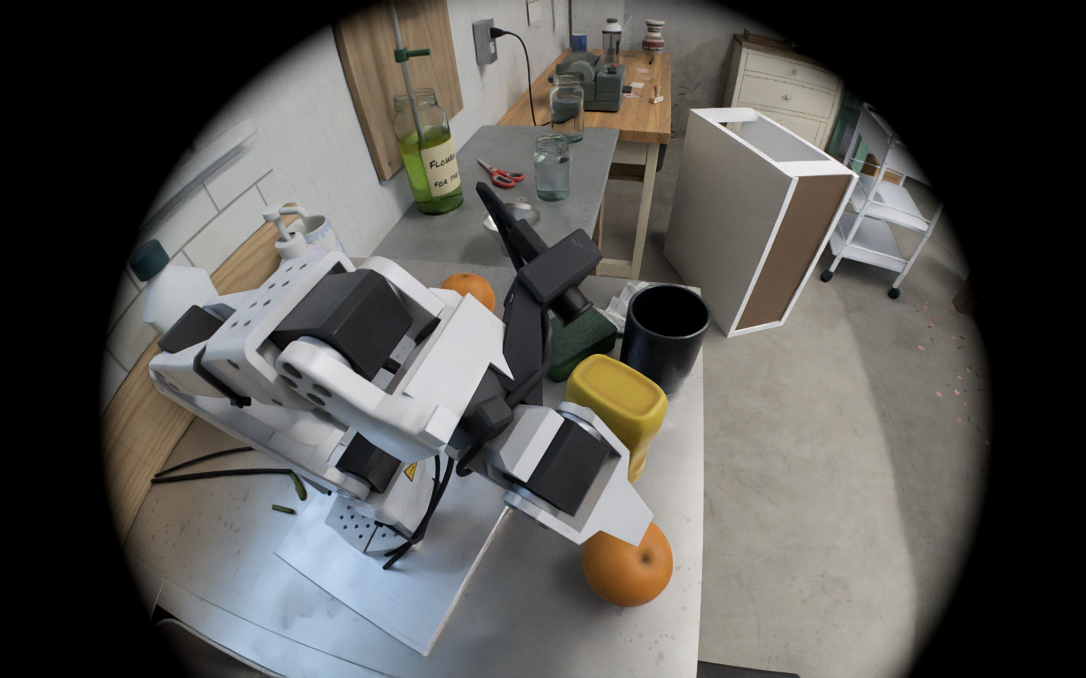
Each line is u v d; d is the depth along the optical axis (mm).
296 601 324
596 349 449
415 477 278
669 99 1387
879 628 1023
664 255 2064
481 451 147
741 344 1682
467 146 1072
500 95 1270
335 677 287
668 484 373
